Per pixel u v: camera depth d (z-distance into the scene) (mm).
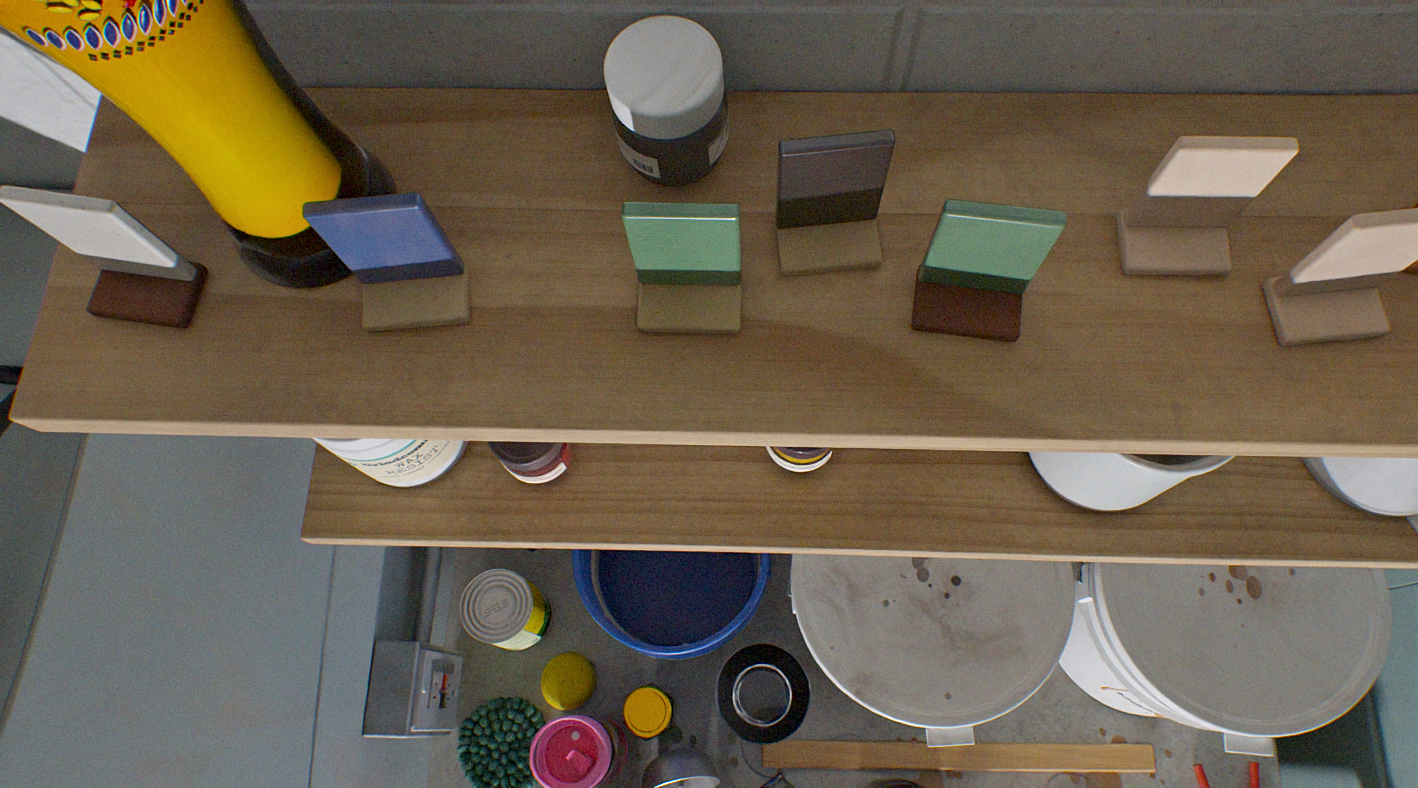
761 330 403
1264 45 409
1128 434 385
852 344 400
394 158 434
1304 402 387
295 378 400
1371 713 1058
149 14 271
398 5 399
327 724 771
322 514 658
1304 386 390
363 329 407
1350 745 1087
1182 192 380
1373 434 382
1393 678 1013
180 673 571
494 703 1028
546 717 1031
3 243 526
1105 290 405
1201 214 395
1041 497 651
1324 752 1134
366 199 352
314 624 746
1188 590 829
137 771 533
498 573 982
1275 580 830
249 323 409
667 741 1019
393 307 402
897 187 424
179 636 570
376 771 874
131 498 524
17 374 486
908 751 1004
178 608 568
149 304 405
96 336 408
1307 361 393
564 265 415
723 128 402
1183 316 401
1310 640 813
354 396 397
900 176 426
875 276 410
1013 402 390
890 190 423
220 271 417
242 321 409
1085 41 410
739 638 1053
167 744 559
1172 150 359
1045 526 645
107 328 409
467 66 435
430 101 443
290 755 710
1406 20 395
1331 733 1122
